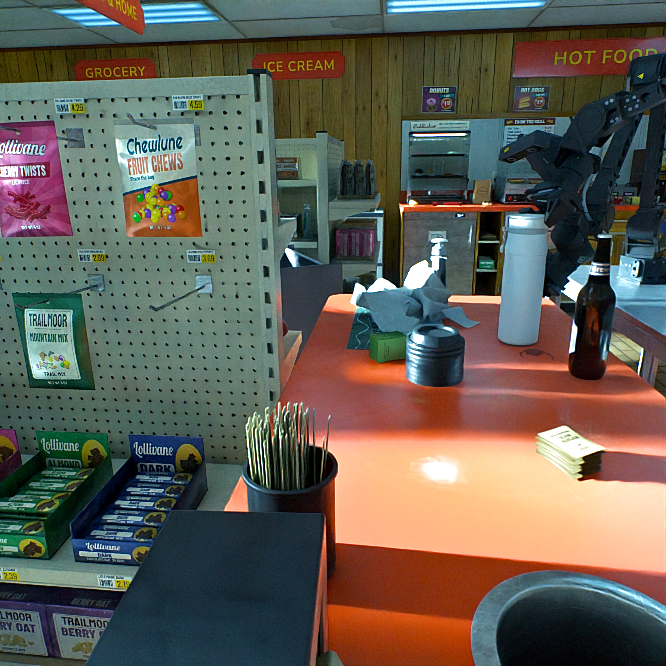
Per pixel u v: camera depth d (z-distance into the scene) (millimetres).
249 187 970
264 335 1038
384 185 5079
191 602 281
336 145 2987
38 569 840
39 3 3750
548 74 4637
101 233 1026
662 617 425
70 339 909
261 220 977
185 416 1126
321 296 2032
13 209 846
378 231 4508
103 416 1147
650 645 432
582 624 465
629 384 879
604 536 521
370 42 4731
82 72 5055
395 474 631
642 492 590
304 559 310
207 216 994
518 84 4703
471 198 4789
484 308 1357
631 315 1163
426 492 595
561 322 1229
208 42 4856
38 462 1046
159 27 4414
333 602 446
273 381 1066
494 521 545
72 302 902
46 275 1064
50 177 832
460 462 654
